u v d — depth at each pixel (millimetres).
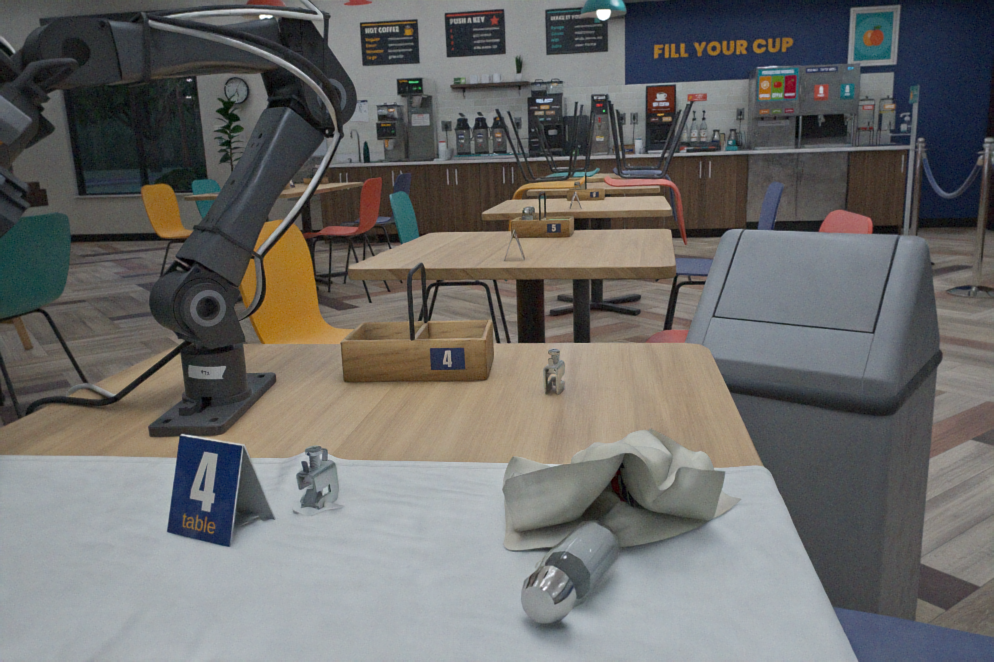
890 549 1331
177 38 774
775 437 1339
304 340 2400
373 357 948
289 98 874
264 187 858
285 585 513
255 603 494
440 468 691
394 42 9071
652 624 458
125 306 5723
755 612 465
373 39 9101
